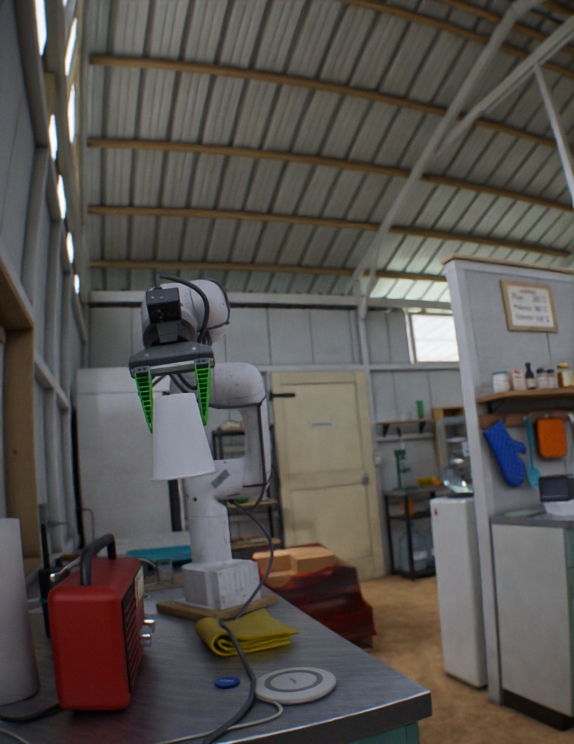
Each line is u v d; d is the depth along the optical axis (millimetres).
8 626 532
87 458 2971
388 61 3567
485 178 4879
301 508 5025
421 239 5622
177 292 638
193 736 453
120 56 3021
